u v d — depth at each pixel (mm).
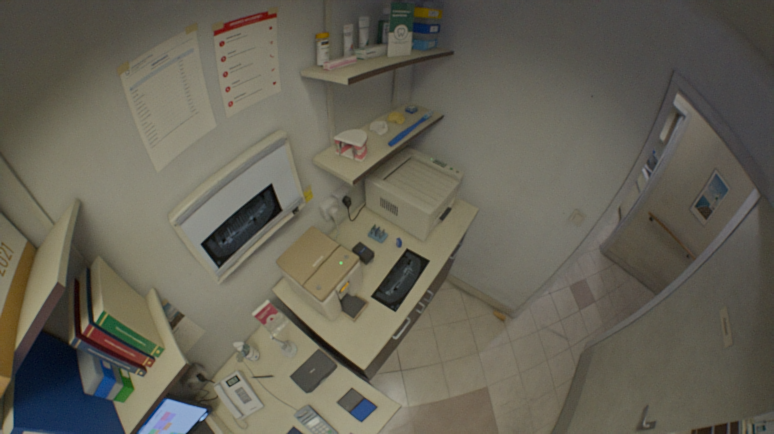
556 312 1892
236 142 579
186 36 264
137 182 323
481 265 1748
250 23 392
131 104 226
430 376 1561
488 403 1395
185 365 328
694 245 1200
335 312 909
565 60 675
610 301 1917
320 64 628
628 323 1143
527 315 1889
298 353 969
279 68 568
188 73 333
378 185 1179
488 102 1030
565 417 1121
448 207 1315
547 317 1865
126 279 331
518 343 1722
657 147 2435
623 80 540
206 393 691
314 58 650
